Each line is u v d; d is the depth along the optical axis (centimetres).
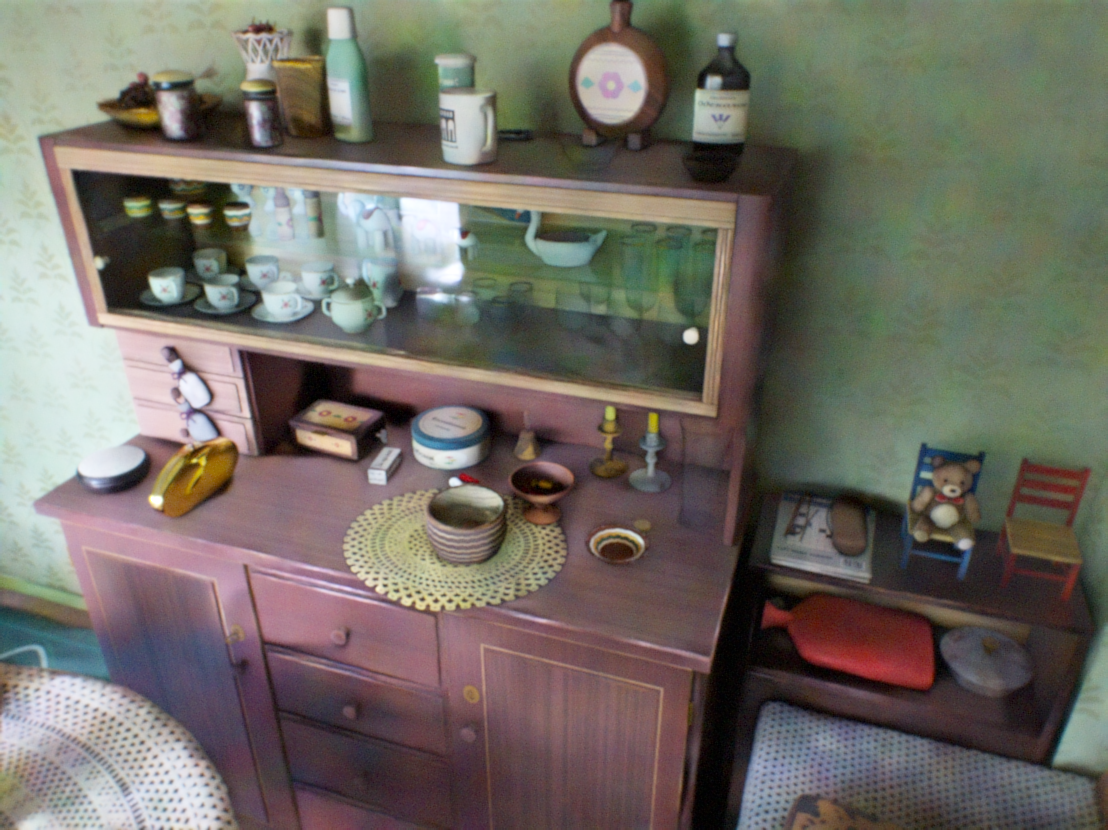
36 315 222.7
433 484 168.8
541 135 152.3
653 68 134.6
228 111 174.1
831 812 136.8
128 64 180.5
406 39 159.1
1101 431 150.7
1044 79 130.4
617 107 138.9
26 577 278.0
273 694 171.5
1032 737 153.4
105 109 155.1
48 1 179.9
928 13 131.4
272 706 171.9
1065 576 146.8
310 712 168.6
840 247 150.9
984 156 137.6
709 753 172.9
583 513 160.2
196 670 173.9
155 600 167.8
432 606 138.9
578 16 147.7
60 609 273.7
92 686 141.9
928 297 150.0
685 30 143.3
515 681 145.5
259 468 174.0
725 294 123.5
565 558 148.5
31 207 206.8
